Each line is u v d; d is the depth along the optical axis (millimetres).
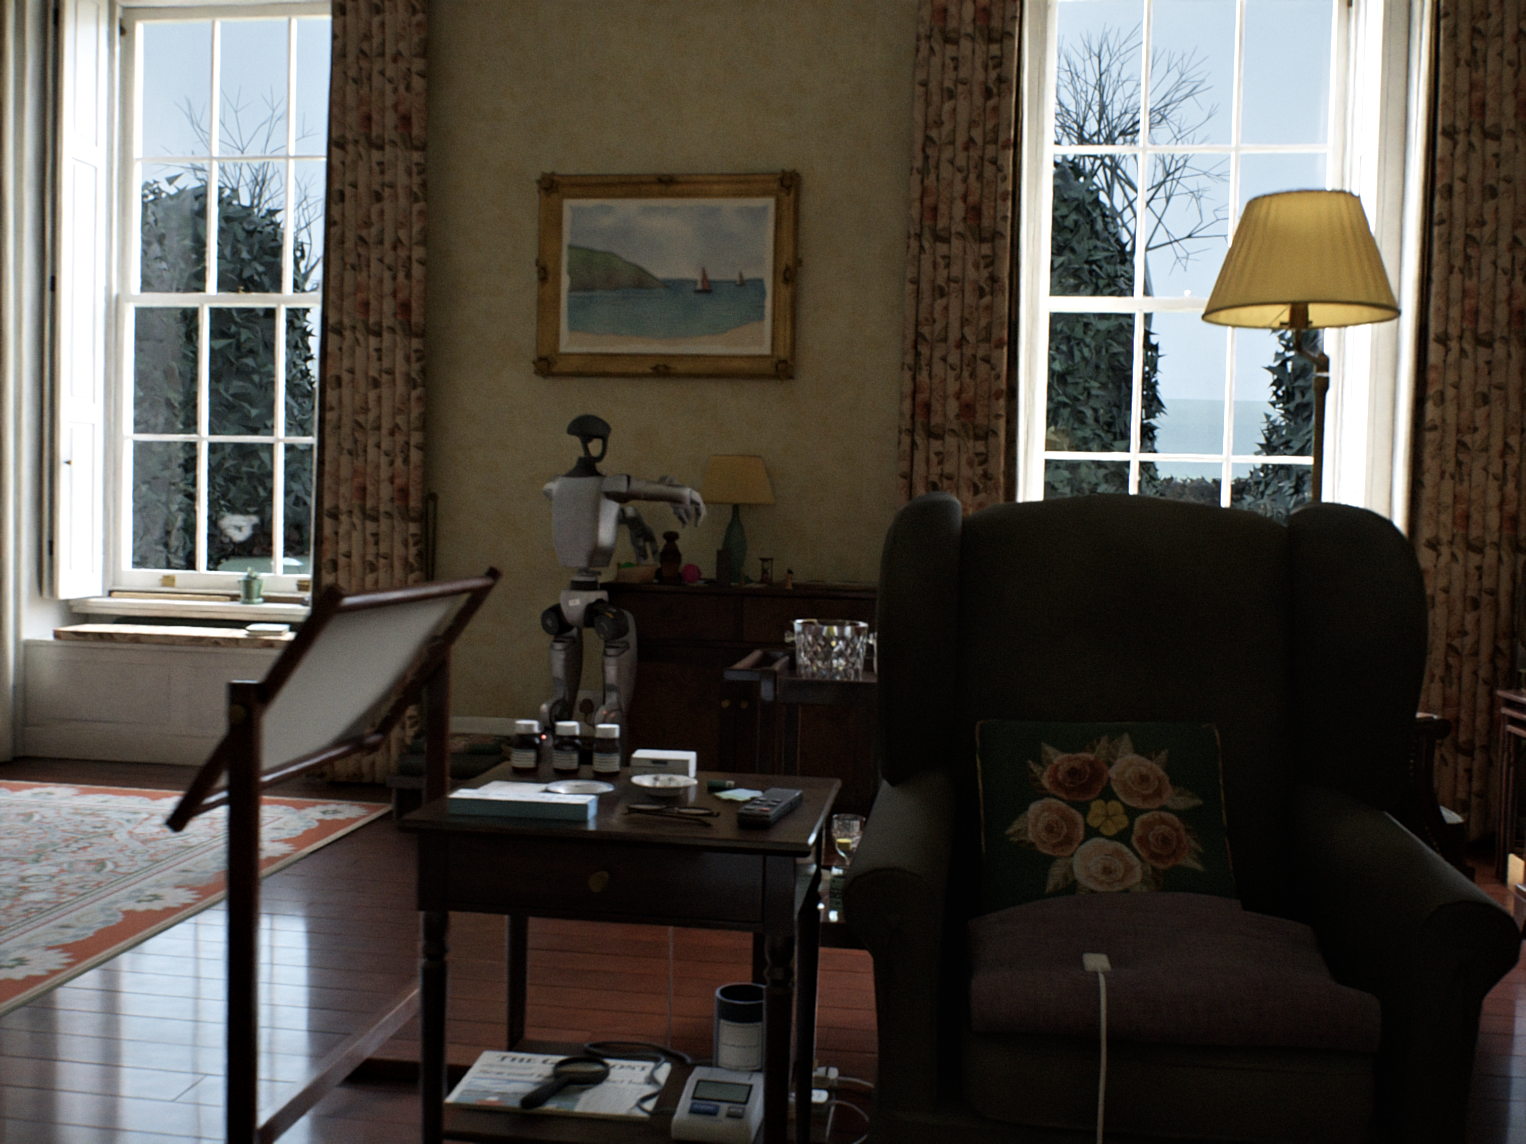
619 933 3424
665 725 4676
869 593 4540
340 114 5021
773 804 1908
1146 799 2077
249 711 1807
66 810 4548
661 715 4676
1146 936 1835
